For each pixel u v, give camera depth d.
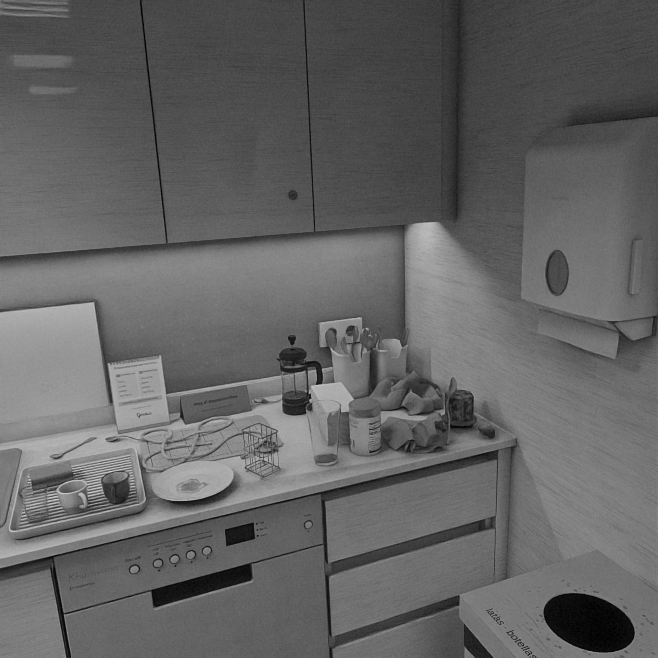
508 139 1.503
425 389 1.915
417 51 1.596
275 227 1.561
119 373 1.752
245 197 1.515
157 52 1.371
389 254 2.063
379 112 1.595
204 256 1.835
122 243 1.433
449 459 1.562
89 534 1.270
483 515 1.675
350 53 1.532
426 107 1.641
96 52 1.327
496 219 1.589
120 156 1.390
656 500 1.226
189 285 1.838
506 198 1.540
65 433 1.781
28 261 1.663
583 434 1.394
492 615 1.060
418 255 1.996
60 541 1.250
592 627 1.250
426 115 1.646
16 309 1.662
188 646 1.422
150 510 1.352
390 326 2.127
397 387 1.879
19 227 1.347
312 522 1.471
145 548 1.327
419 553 1.621
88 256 1.716
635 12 1.125
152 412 1.792
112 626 1.340
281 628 1.508
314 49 1.497
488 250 1.639
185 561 1.370
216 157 1.469
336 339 1.975
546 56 1.348
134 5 1.333
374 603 1.602
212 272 1.855
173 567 1.362
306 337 2.018
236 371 1.954
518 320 1.559
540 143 1.247
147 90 1.380
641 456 1.246
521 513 1.654
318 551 1.498
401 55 1.583
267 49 1.457
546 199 1.225
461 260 1.766
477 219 1.667
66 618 1.298
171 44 1.378
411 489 1.563
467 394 1.695
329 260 1.988
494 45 1.506
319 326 2.014
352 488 1.557
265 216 1.545
